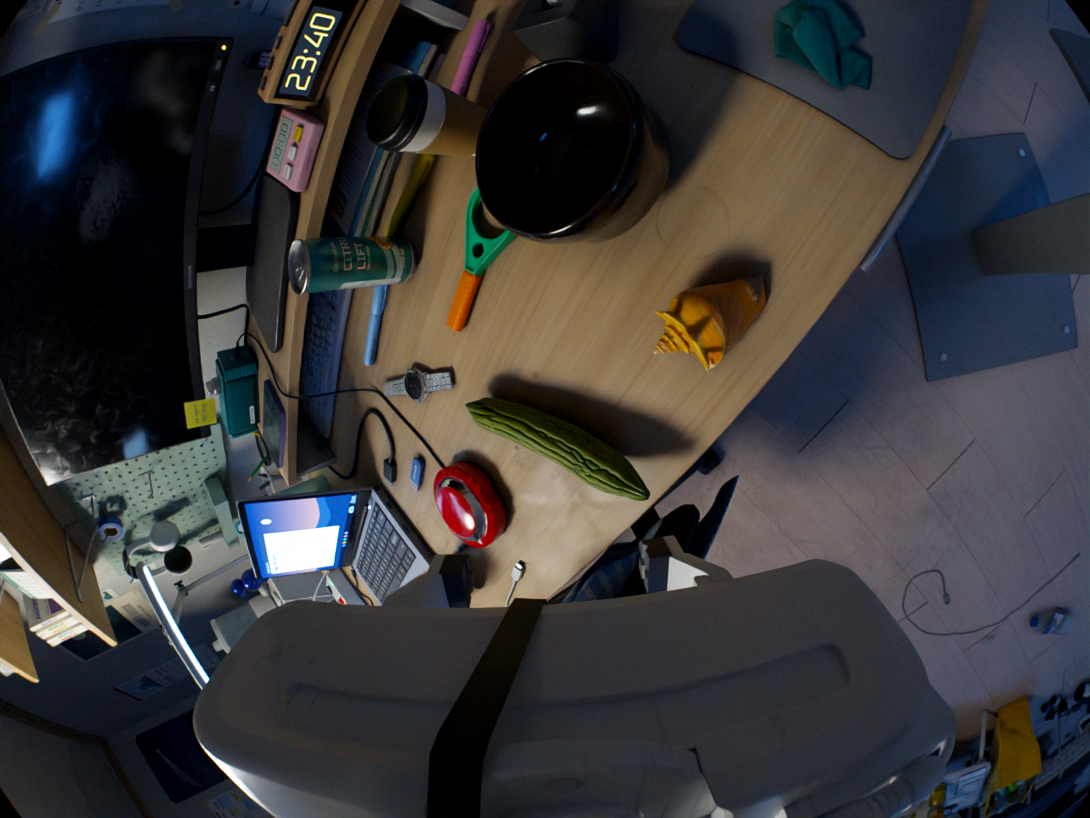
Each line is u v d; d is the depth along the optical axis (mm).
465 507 417
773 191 205
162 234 266
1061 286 320
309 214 335
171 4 126
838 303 732
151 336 321
